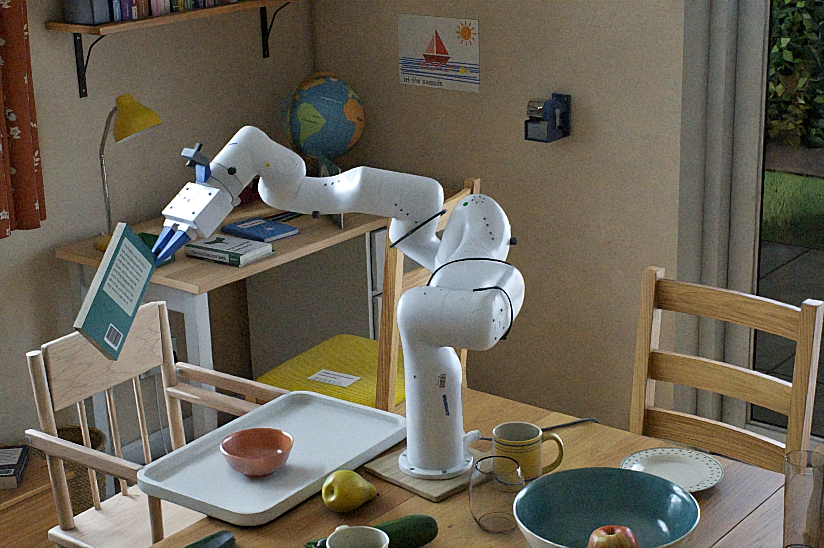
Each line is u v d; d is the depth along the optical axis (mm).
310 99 4178
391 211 2614
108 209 3807
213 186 2529
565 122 3981
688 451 2444
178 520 2658
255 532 2250
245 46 4286
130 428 4189
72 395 2622
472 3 4083
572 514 2200
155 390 4212
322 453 2485
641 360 2871
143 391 4204
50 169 3803
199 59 4151
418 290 2337
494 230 2520
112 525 2647
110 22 3657
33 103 3596
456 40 4152
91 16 3600
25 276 3799
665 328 3962
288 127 4204
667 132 3796
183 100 4130
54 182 3820
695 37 3745
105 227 3984
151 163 4076
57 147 3808
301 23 4458
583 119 3951
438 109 4262
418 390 2353
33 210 3605
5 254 3737
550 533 2163
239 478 2402
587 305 4108
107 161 3949
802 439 2662
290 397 2691
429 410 2357
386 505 2323
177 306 3590
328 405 2669
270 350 4382
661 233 3890
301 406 2682
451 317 2290
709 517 2251
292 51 4448
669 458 2434
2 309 3760
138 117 3632
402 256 3322
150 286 3637
